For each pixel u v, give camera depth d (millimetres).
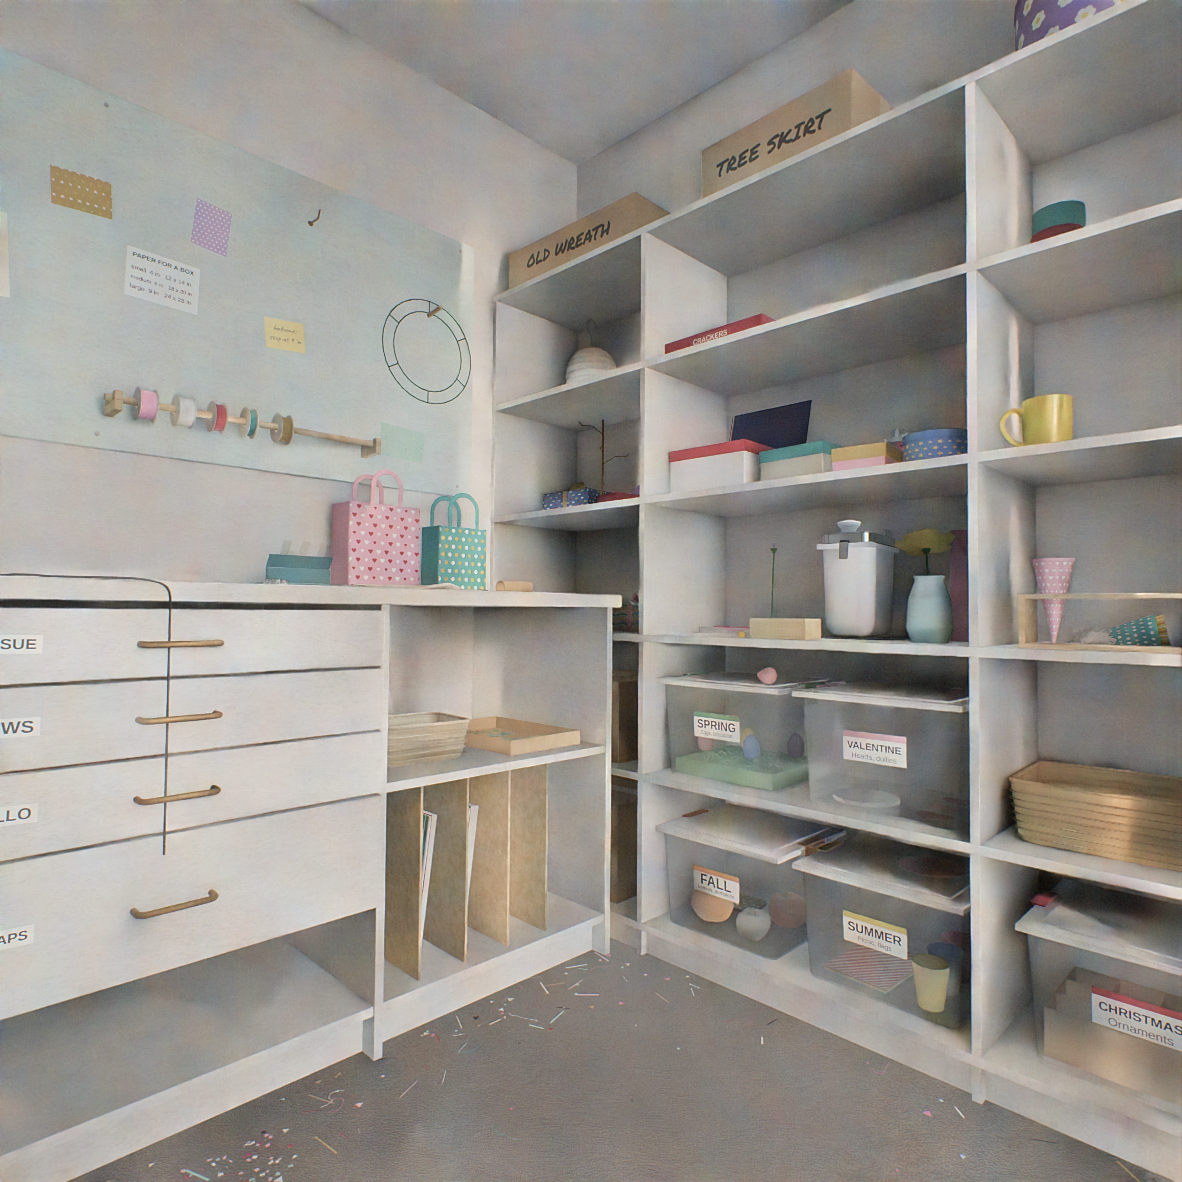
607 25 2034
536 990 1701
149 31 1718
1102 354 1540
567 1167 1162
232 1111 1284
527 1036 1518
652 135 2427
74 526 1602
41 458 1563
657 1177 1143
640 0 1950
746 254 2049
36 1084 1195
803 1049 1481
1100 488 1536
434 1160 1174
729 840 1771
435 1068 1409
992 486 1408
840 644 1527
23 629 1047
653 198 2417
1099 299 1486
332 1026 1379
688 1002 1655
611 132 2489
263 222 1874
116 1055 1274
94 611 1107
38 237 1549
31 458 1551
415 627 2159
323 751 1351
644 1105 1309
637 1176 1144
